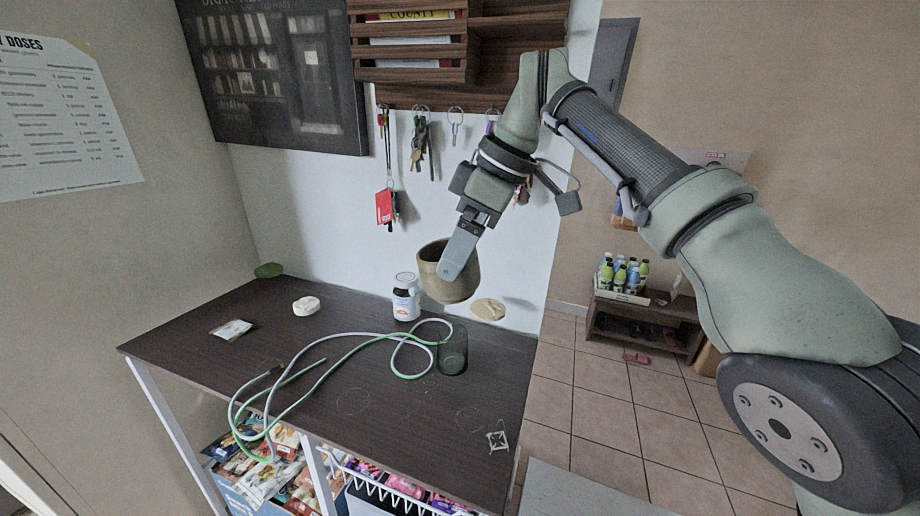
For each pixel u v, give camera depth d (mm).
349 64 647
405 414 567
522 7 527
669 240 185
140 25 687
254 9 669
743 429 177
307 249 965
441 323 814
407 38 556
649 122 1690
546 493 547
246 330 746
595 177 1891
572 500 539
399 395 604
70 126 619
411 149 713
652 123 1688
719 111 1574
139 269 764
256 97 760
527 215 682
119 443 791
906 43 1288
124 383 778
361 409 573
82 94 626
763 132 1549
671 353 1970
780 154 1560
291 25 655
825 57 1379
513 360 704
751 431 170
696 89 1570
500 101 597
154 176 758
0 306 580
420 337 760
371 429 538
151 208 764
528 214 681
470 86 597
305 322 793
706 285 176
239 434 552
